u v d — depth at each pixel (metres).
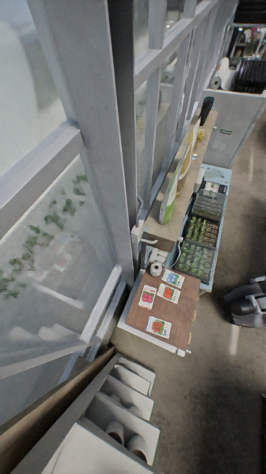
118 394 0.945
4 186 0.284
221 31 1.892
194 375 1.660
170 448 1.423
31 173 0.299
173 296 0.912
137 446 0.588
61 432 0.437
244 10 1.475
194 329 1.858
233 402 1.553
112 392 0.950
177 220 0.948
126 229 0.673
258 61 1.587
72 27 0.231
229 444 1.423
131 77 0.323
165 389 1.614
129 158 0.483
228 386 1.610
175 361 1.721
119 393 0.947
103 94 0.287
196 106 2.460
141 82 0.566
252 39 3.912
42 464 0.338
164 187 1.082
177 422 1.499
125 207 0.546
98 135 0.358
